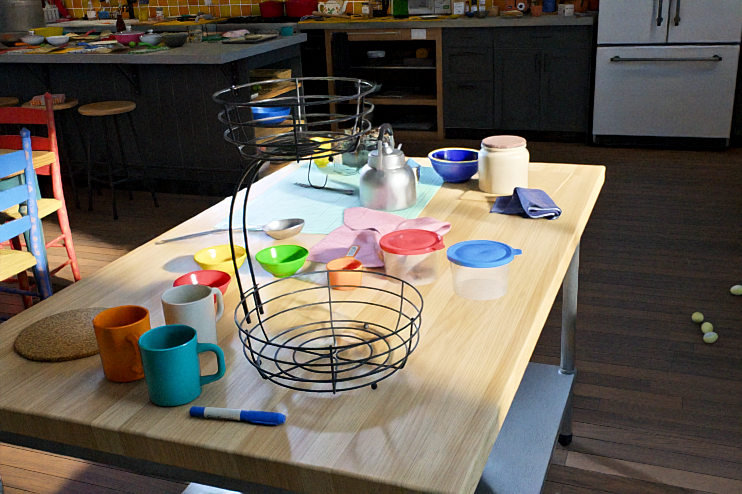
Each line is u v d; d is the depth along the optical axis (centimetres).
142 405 114.7
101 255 428.8
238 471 103.9
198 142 514.8
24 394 119.5
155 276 161.2
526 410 220.8
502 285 148.4
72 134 549.5
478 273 154.4
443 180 215.2
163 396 112.9
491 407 109.6
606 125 582.8
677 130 566.6
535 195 189.4
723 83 546.0
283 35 533.8
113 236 457.6
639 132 576.2
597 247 403.7
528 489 189.1
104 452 120.7
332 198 205.3
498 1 653.9
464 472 96.5
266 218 192.4
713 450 241.8
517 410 221.1
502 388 114.2
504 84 609.0
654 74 559.6
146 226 471.8
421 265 159.7
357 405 111.8
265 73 552.1
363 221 185.2
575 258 225.7
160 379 111.9
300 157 112.8
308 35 654.6
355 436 104.7
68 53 493.0
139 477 243.1
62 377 123.8
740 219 432.2
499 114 617.5
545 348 306.7
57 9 789.2
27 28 592.9
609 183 507.2
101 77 524.8
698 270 370.1
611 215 448.9
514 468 196.9
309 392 115.7
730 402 265.8
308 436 105.3
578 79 588.3
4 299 378.7
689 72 551.2
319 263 163.5
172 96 510.0
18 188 286.9
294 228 175.5
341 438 104.4
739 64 567.8
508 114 615.7
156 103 516.2
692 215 442.1
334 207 198.0
